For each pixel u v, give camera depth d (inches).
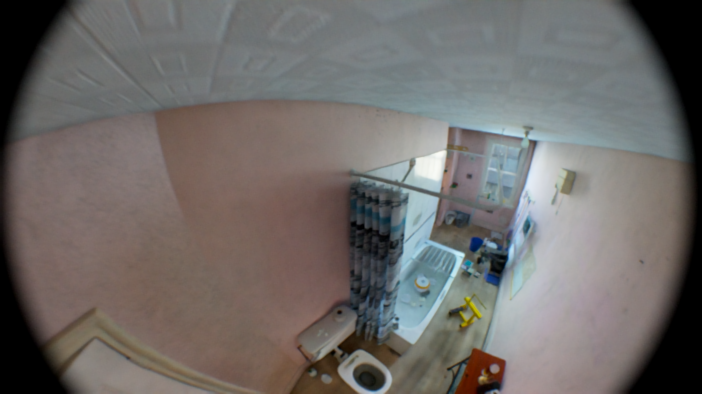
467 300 67.81
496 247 109.29
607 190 17.07
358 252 41.54
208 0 2.24
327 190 33.89
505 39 3.94
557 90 6.30
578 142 28.37
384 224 33.11
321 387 43.93
